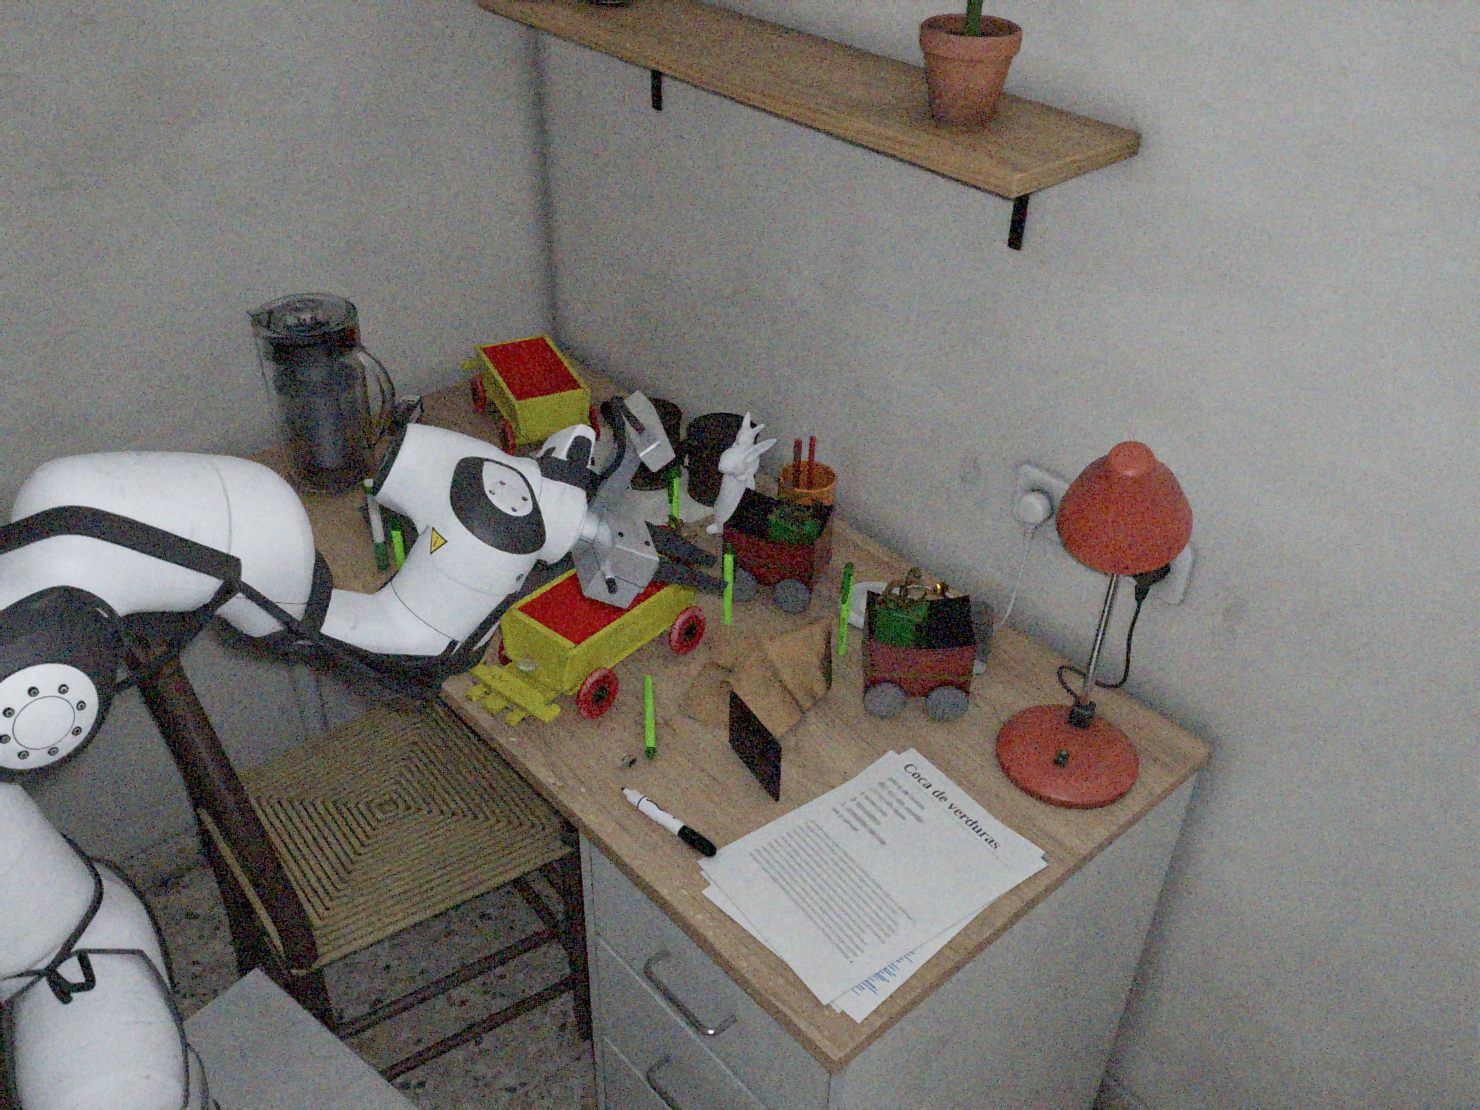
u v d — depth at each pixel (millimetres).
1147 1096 1872
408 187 1991
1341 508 1301
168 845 2234
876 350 1714
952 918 1303
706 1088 1476
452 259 2102
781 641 1561
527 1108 1935
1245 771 1517
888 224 1615
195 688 2141
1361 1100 1573
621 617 1518
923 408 1689
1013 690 1588
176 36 1674
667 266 1987
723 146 1789
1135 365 1421
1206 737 1542
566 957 2153
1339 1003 1542
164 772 2174
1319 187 1198
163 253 1788
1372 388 1231
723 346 1957
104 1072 899
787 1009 1217
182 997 2073
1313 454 1302
